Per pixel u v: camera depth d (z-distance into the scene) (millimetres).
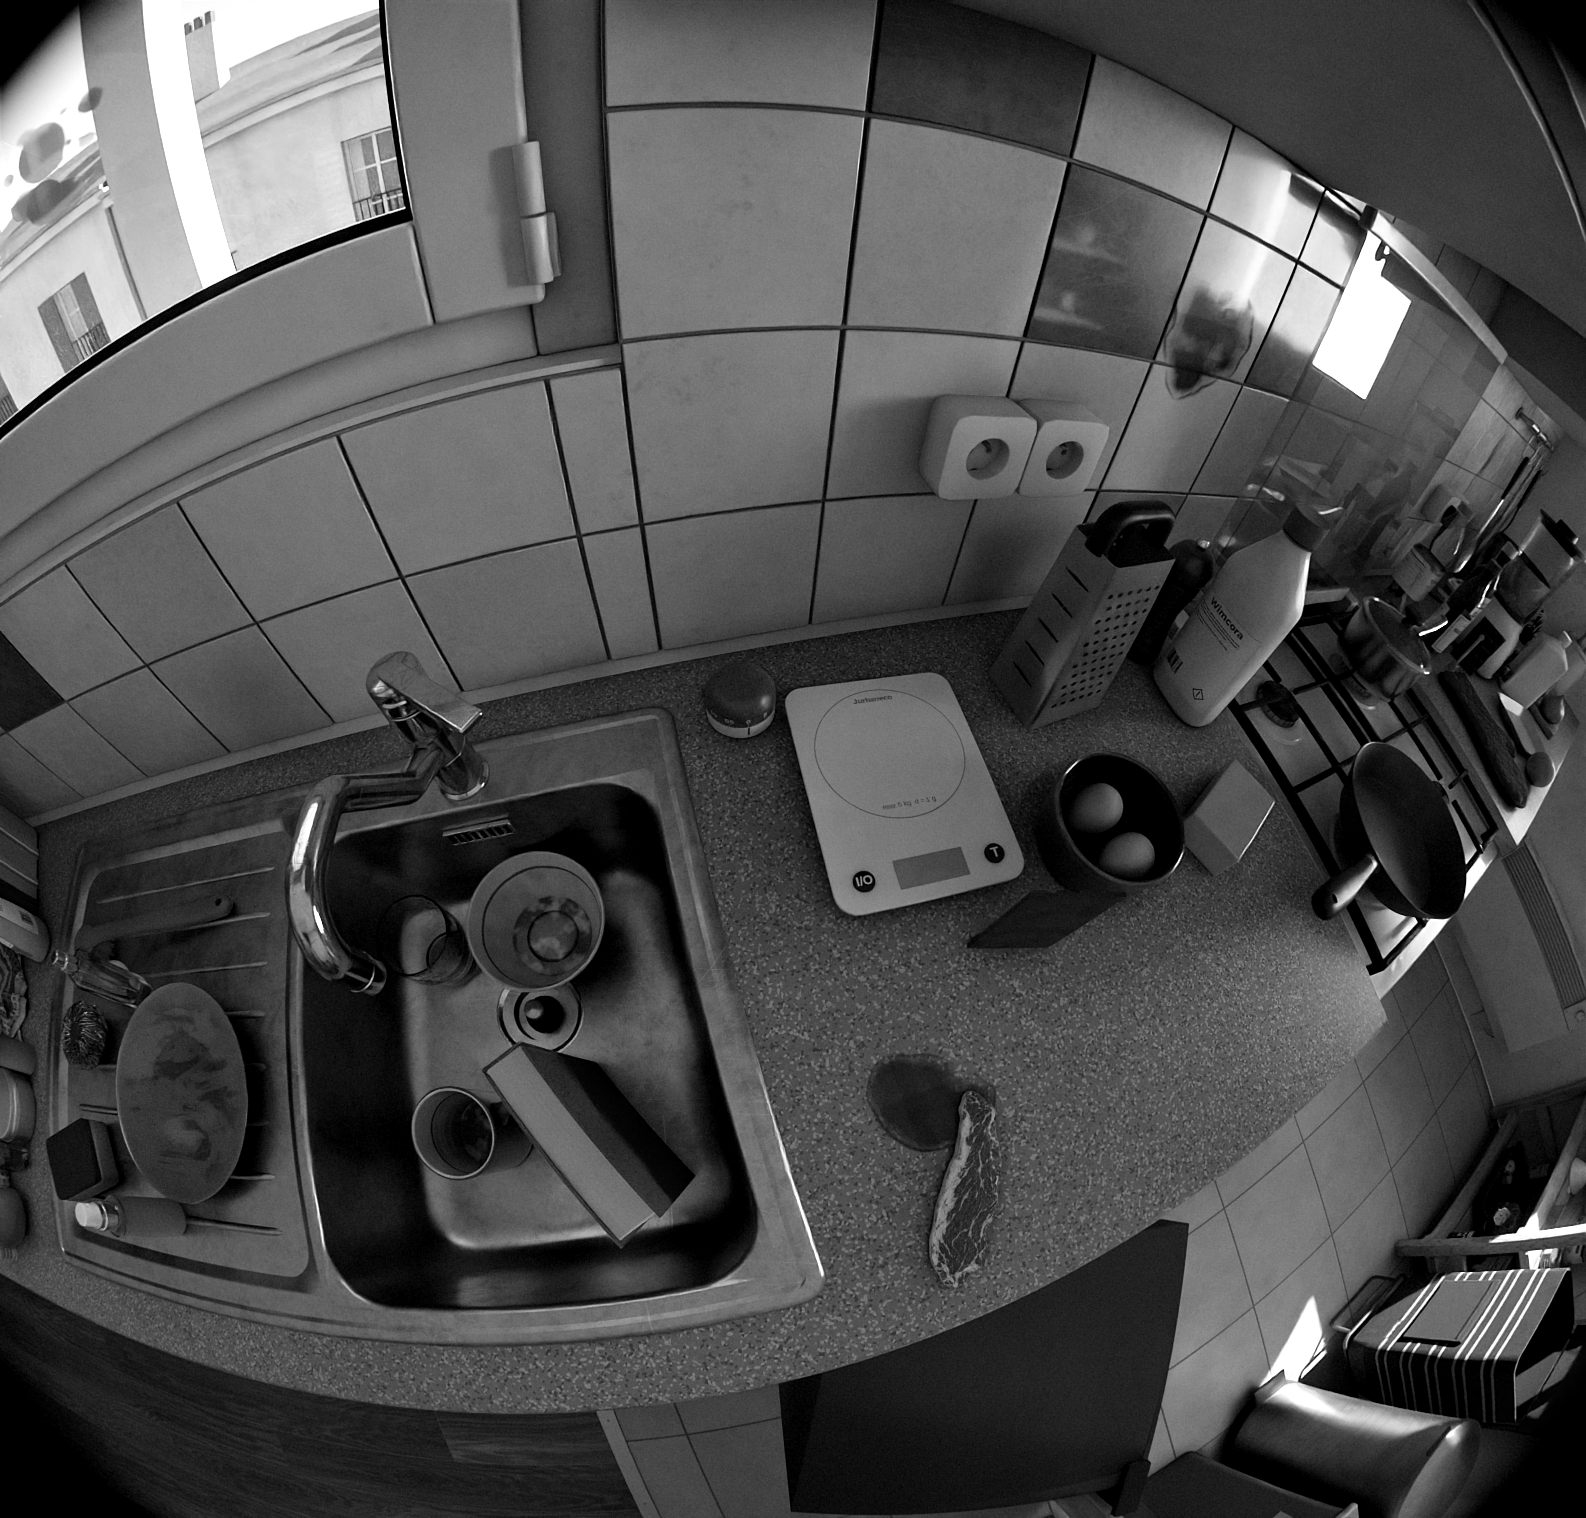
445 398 305
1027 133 235
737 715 496
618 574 470
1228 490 571
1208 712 546
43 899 323
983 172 259
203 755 440
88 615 265
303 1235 249
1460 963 1184
